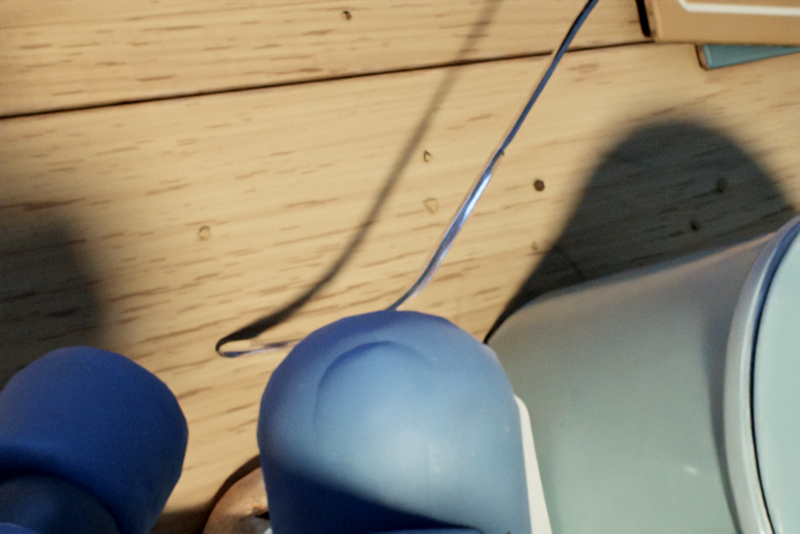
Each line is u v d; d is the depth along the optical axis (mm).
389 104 511
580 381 480
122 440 269
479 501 205
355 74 508
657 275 492
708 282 472
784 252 459
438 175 518
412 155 513
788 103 622
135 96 460
